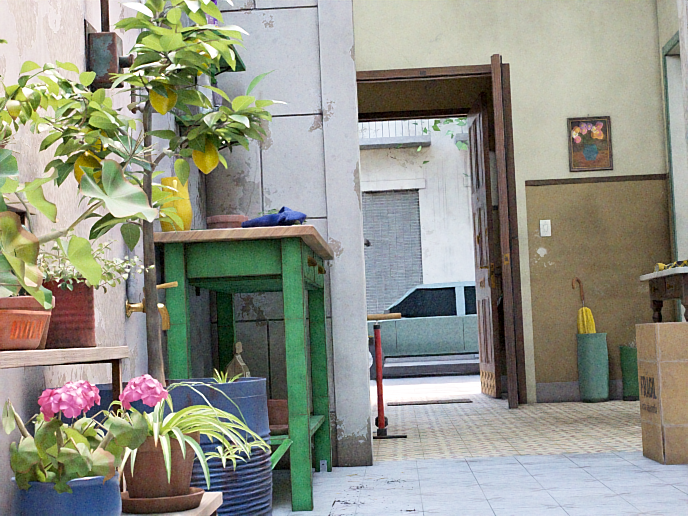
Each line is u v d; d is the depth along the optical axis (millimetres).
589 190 8916
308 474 3843
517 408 8361
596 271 8881
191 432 1932
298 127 5185
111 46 3229
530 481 4337
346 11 5186
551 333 8869
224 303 4977
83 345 1981
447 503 3872
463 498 3971
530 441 5874
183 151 2681
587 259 8889
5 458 2420
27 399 2579
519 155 8953
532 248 8909
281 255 3878
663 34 8796
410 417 7929
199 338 4839
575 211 8912
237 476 2486
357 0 9067
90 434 1445
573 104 8959
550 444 5680
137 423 1401
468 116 10588
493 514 3599
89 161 2520
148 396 1421
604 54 8970
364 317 5110
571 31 8990
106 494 1390
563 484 4216
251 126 2618
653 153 8915
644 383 4929
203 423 1947
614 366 8838
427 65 9018
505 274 8321
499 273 9967
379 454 5559
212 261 3907
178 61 2506
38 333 1667
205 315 5017
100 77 3225
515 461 5014
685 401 4672
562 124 8954
